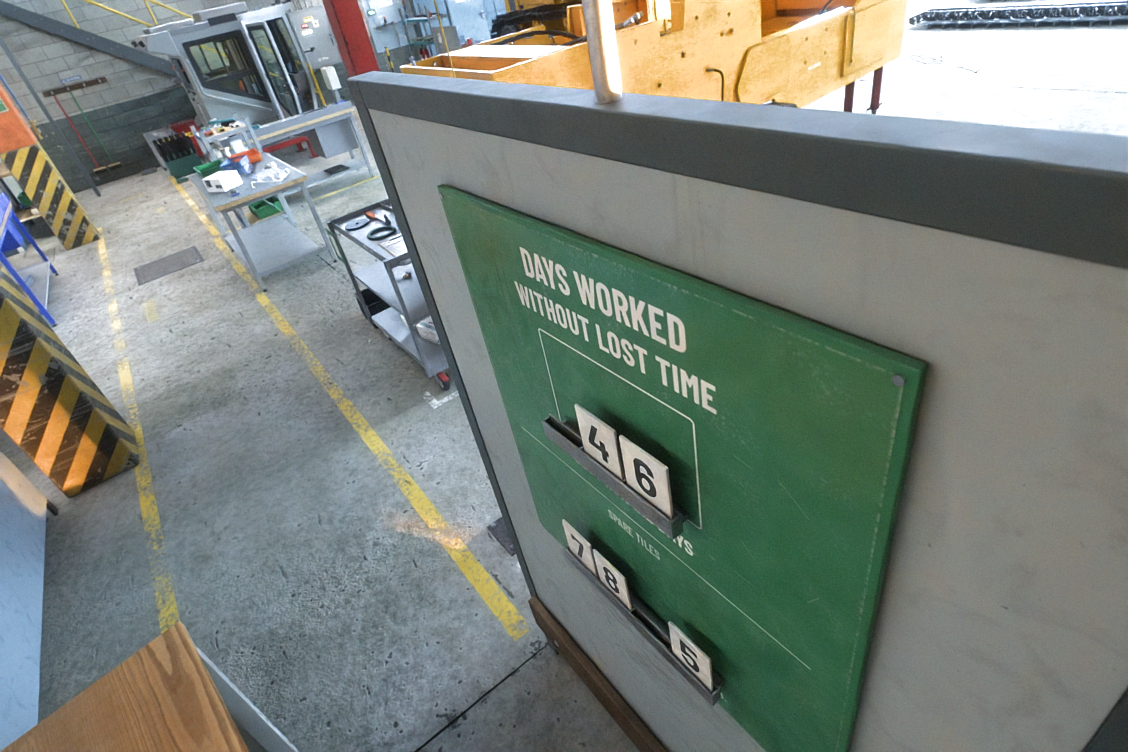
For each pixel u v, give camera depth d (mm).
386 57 12939
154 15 10477
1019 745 557
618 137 602
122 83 10564
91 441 3518
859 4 4679
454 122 875
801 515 629
